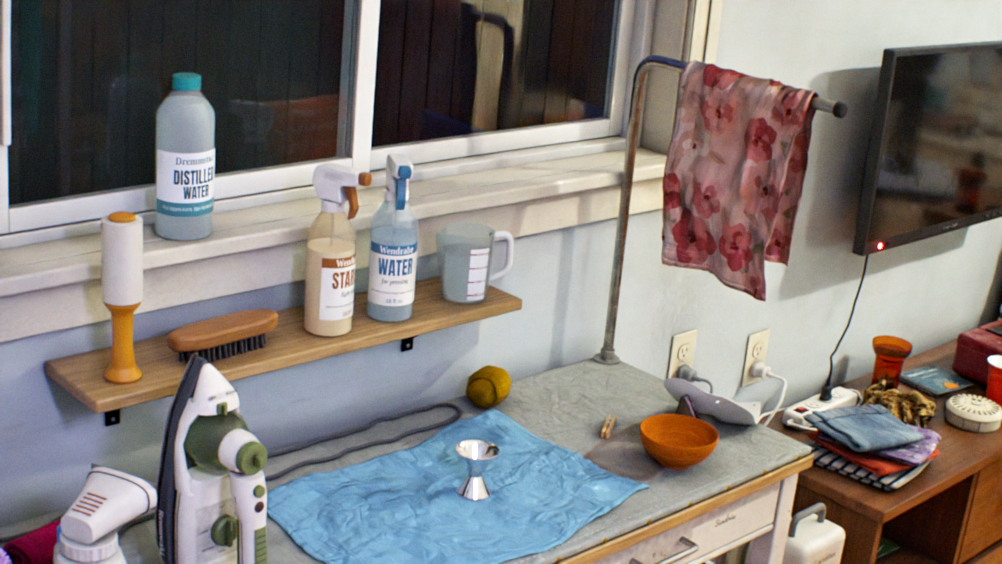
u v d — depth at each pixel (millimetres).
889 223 2944
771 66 2688
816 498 2741
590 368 2476
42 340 1786
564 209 2383
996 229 3582
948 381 3239
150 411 1939
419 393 2296
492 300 2155
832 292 3091
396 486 1996
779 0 2645
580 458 2131
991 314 3712
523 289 2393
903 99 2838
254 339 1889
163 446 1645
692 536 2112
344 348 1951
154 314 1897
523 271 2379
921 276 3363
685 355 2762
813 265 3003
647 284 2623
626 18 2512
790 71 2736
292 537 1832
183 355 1833
